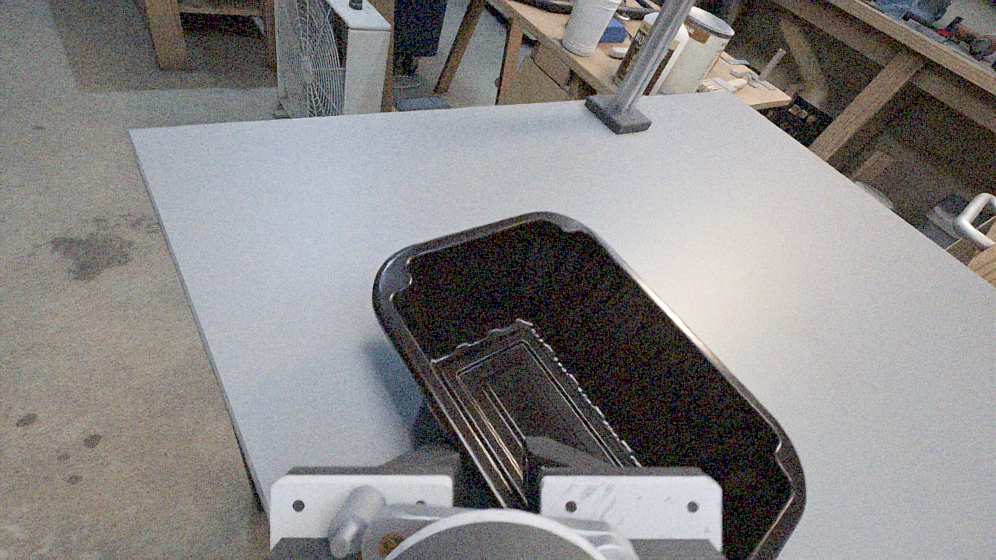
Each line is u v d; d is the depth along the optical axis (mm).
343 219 298
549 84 876
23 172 1171
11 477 788
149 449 876
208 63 1702
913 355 408
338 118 367
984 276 625
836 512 272
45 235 1082
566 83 853
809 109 2225
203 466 886
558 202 388
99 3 1728
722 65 1092
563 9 944
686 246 406
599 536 89
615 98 517
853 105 1758
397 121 390
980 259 638
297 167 316
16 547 736
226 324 228
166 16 1490
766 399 314
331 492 107
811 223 518
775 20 2367
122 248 1122
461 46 1905
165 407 930
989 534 299
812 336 379
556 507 108
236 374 215
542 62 870
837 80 2243
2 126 1240
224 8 1603
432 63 2265
